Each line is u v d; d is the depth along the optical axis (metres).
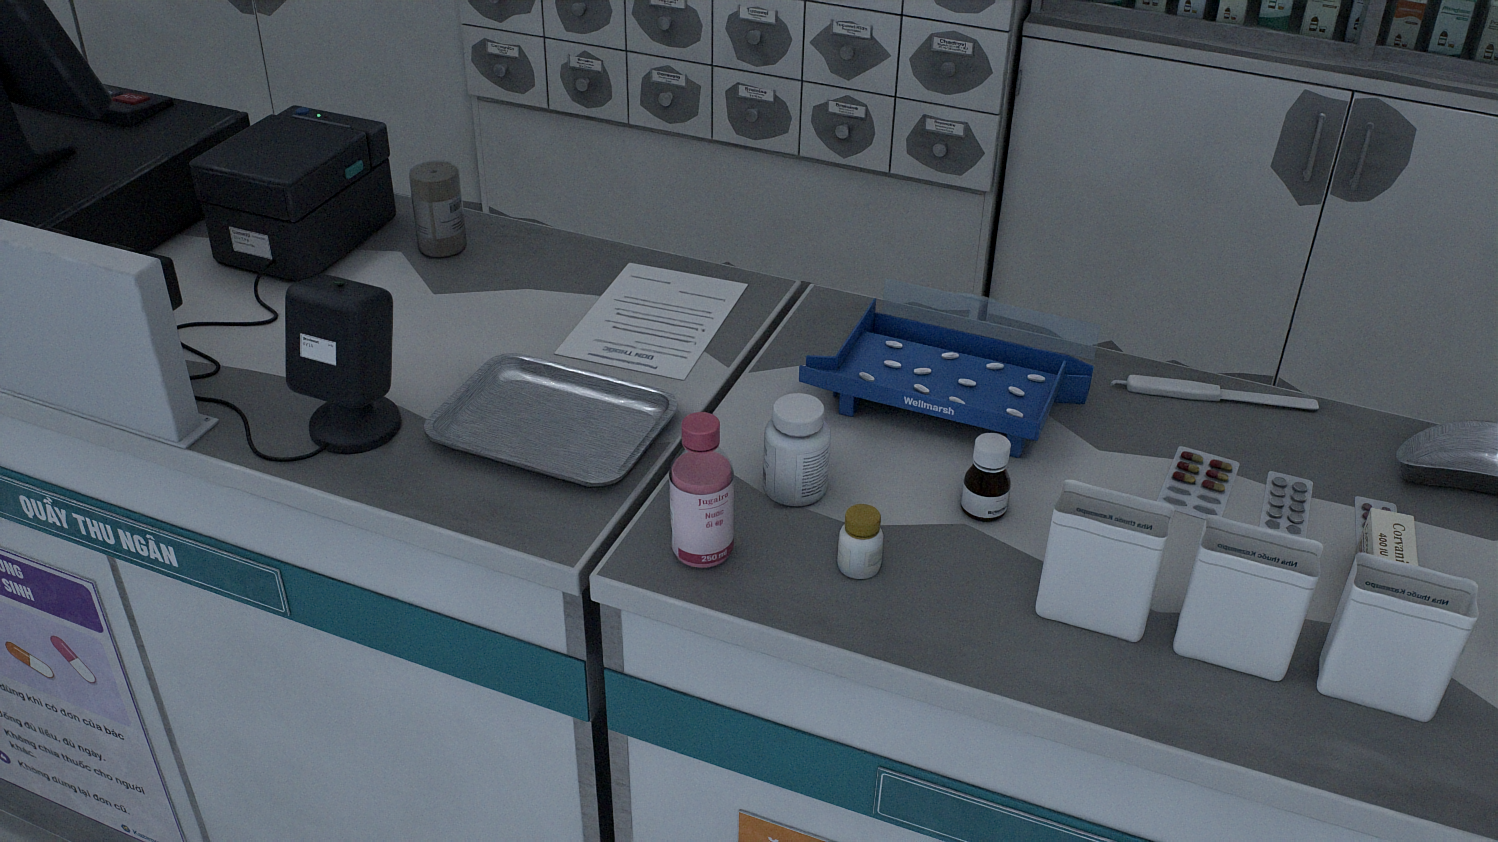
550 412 1.393
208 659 1.546
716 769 1.294
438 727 1.437
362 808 1.589
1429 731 1.065
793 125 2.829
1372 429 1.395
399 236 1.692
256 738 1.598
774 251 3.035
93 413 1.367
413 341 1.499
